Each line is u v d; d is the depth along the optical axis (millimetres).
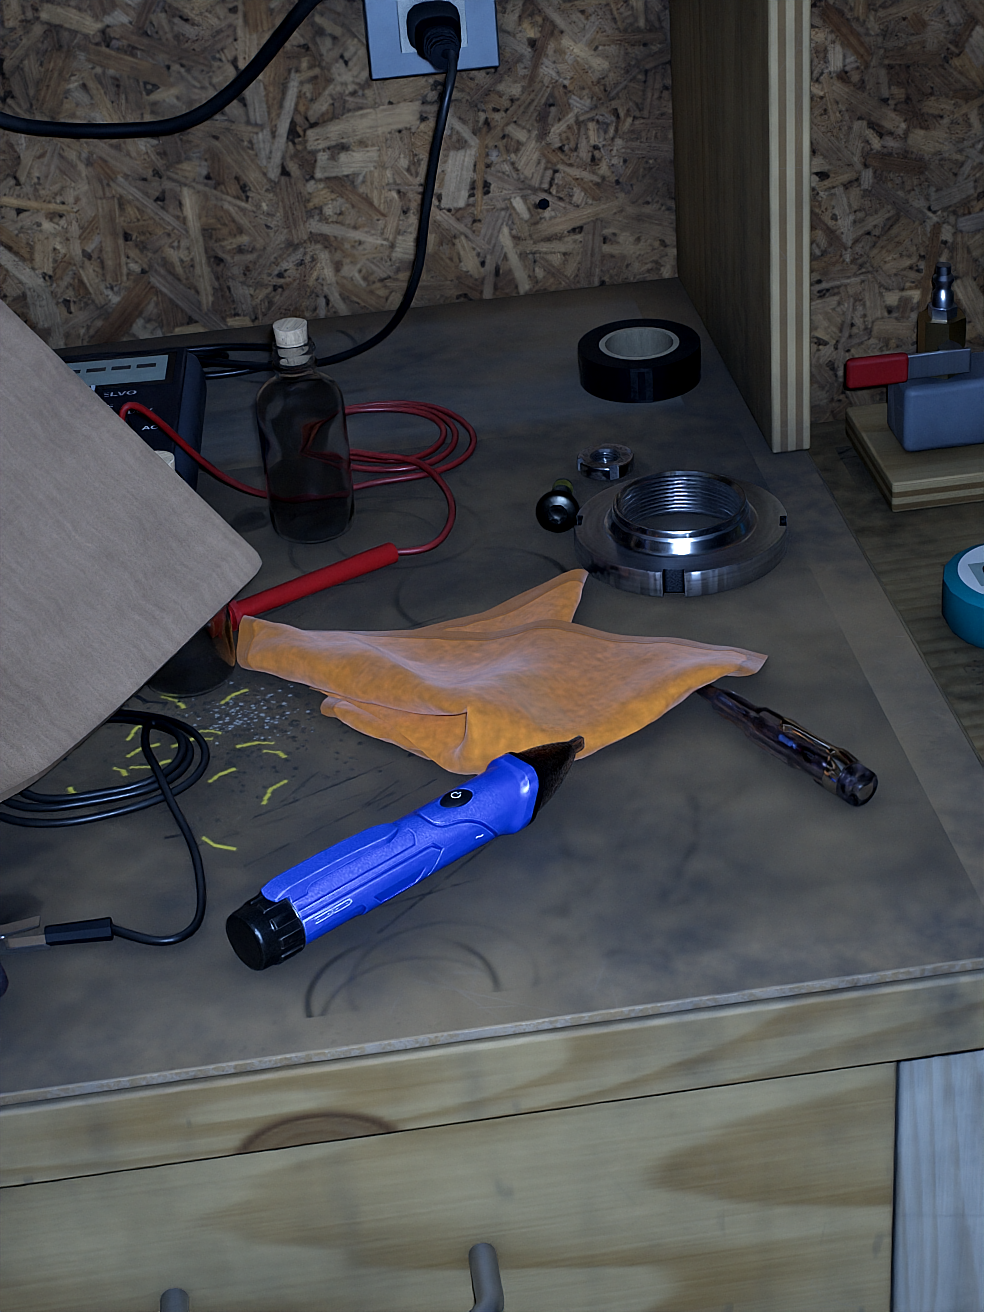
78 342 1287
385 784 898
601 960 798
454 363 1229
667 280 1305
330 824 878
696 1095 813
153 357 1173
